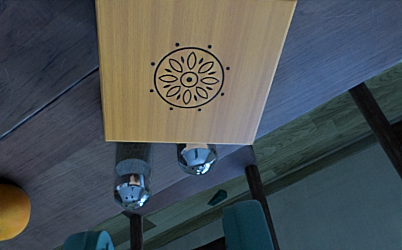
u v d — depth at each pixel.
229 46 0.203
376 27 0.322
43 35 0.296
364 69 0.352
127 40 0.194
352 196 1.442
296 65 0.341
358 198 1.424
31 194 0.425
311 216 1.494
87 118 0.358
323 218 1.460
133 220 0.978
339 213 1.434
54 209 0.448
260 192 0.851
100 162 0.401
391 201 1.348
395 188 1.365
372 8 0.309
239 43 0.202
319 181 1.562
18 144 0.372
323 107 1.420
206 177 0.914
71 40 0.302
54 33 0.296
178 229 1.847
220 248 0.842
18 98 0.334
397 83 1.376
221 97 0.226
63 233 0.484
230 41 0.201
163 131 0.240
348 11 0.309
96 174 0.413
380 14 0.314
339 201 1.461
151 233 1.888
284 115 0.381
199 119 0.236
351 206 1.422
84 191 0.431
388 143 0.638
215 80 0.217
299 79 0.352
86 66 0.319
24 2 0.277
